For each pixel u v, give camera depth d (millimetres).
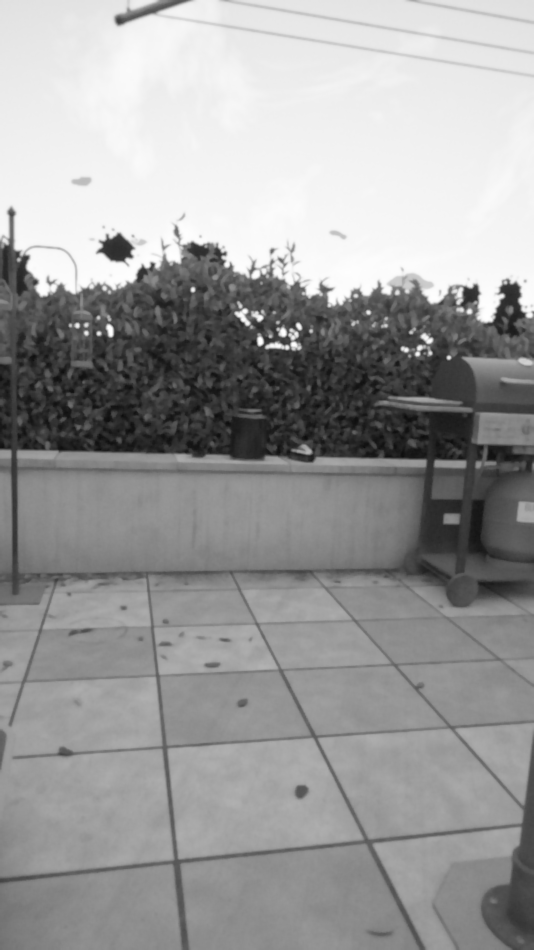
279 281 3701
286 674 2160
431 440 3169
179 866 1304
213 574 3173
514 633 2611
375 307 3646
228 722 1845
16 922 1154
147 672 2119
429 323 3695
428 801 1542
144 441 3463
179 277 3384
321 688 2074
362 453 3797
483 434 2740
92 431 3444
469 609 2865
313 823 1445
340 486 3279
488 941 1156
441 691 2095
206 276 3403
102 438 3549
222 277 3514
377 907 1225
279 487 3215
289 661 2256
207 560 3202
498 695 2086
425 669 2249
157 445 3523
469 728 1880
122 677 2082
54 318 3271
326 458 3441
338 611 2758
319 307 3589
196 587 2971
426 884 1288
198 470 3090
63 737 1728
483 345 3710
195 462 3080
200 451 3485
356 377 3696
